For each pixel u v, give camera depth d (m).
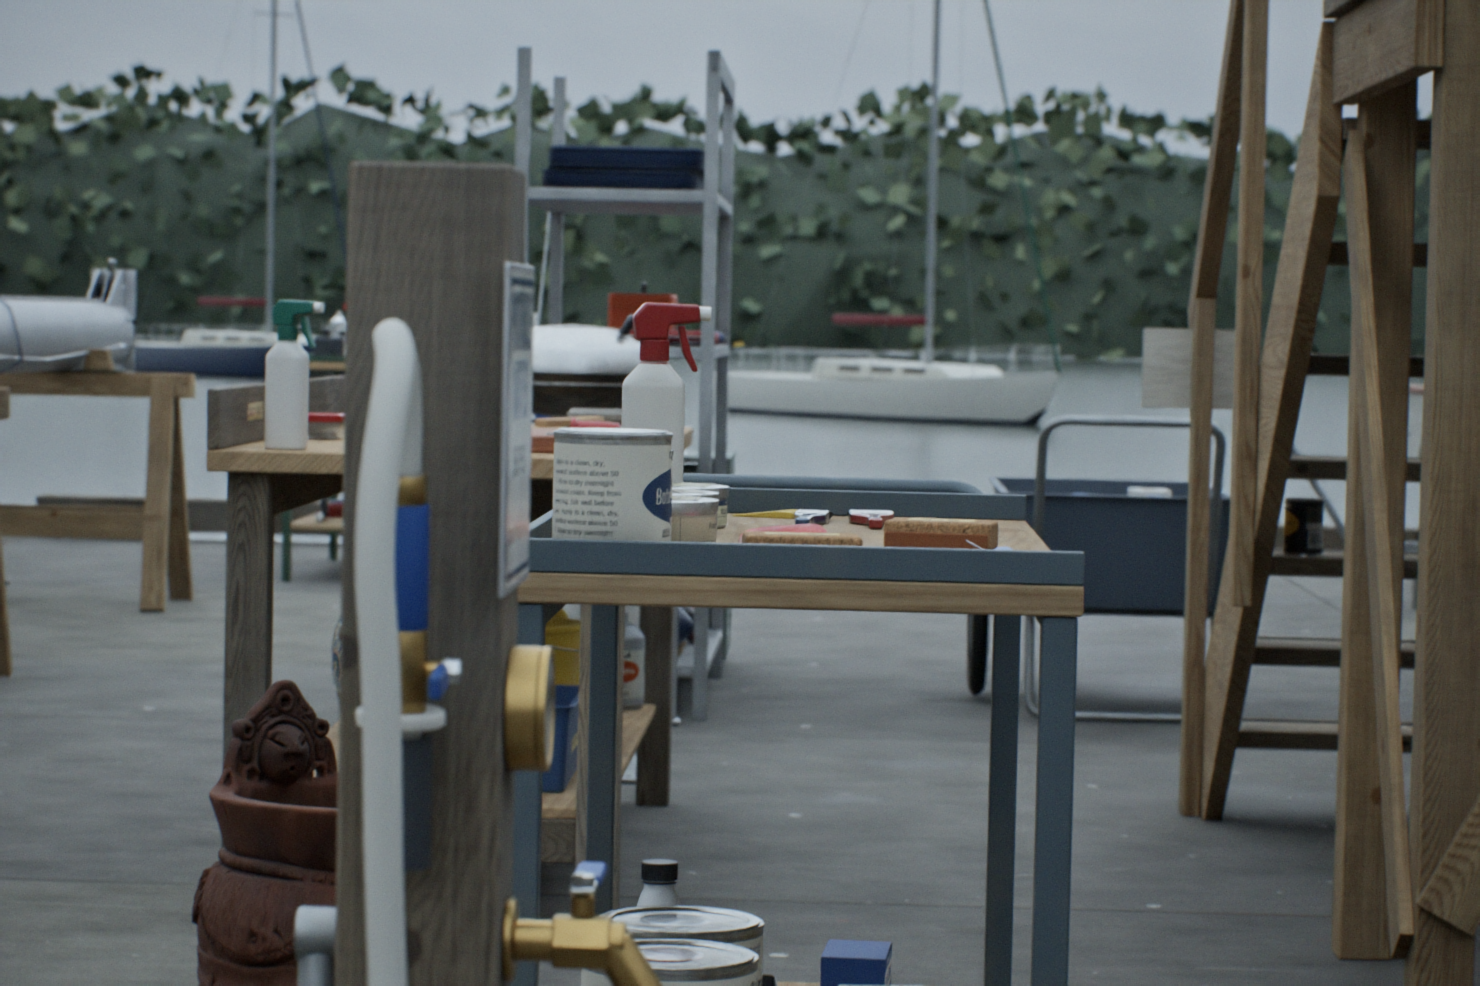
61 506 12.839
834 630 12.265
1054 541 9.504
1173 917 6.413
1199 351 7.703
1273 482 6.709
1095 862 7.055
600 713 4.340
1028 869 6.945
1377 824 6.000
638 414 4.172
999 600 3.252
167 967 5.699
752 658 11.176
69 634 11.461
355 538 2.213
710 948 3.476
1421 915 5.214
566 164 9.402
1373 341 5.742
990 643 11.898
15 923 6.071
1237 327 6.875
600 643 4.336
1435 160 5.195
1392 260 5.952
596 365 8.107
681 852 7.064
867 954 4.196
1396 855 5.283
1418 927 5.215
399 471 2.036
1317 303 6.280
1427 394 5.220
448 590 2.213
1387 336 5.958
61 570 14.239
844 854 7.087
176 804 7.581
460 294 2.204
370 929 2.050
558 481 3.325
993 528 3.716
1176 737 9.263
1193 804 7.752
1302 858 7.170
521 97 9.333
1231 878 6.887
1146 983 5.757
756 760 8.576
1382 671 5.452
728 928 3.575
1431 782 5.204
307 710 4.456
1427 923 5.214
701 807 7.725
